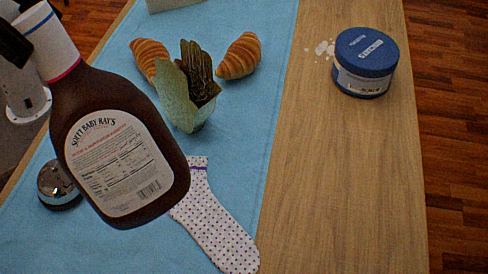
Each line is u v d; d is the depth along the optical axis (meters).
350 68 0.743
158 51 0.803
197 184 0.650
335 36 0.911
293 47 0.888
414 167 0.663
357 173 0.661
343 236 0.586
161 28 0.948
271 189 0.647
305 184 0.651
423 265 0.545
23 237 0.593
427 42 2.398
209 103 0.681
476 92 2.094
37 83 0.968
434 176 1.744
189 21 0.963
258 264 0.558
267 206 0.626
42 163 0.690
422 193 0.627
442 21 2.547
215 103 0.712
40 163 0.690
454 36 2.436
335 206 0.621
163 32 0.937
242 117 0.752
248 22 0.953
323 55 0.867
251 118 0.750
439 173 1.753
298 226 0.601
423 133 1.916
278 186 0.650
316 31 0.925
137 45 0.828
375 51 0.758
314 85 0.805
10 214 0.620
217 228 0.596
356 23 0.944
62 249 0.580
